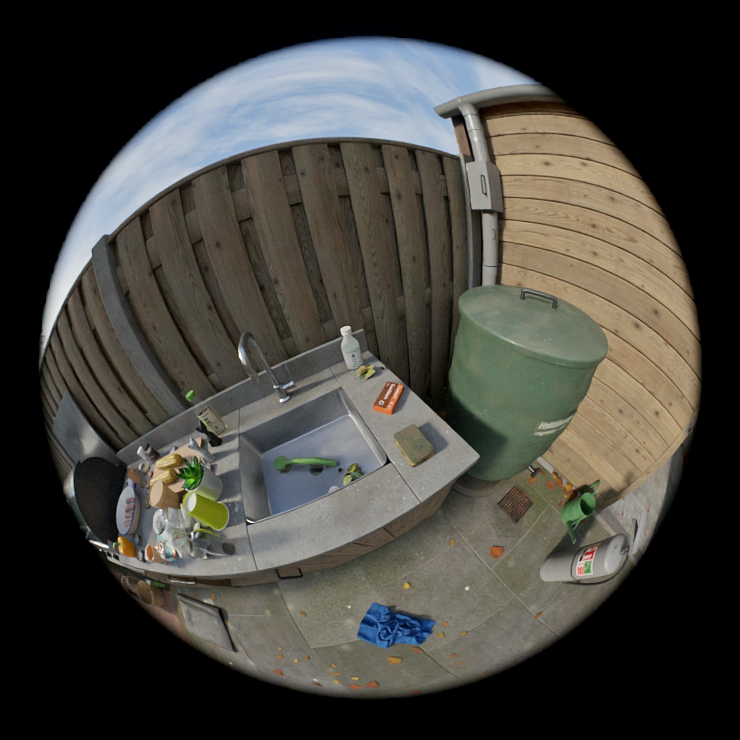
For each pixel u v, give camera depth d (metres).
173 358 0.516
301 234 0.587
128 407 0.431
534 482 0.923
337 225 0.600
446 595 0.540
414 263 0.826
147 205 0.191
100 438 0.278
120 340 0.324
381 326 0.919
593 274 0.420
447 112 0.375
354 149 0.440
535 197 0.473
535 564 0.482
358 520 0.343
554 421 0.417
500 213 0.697
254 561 0.256
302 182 0.456
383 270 0.778
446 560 0.727
